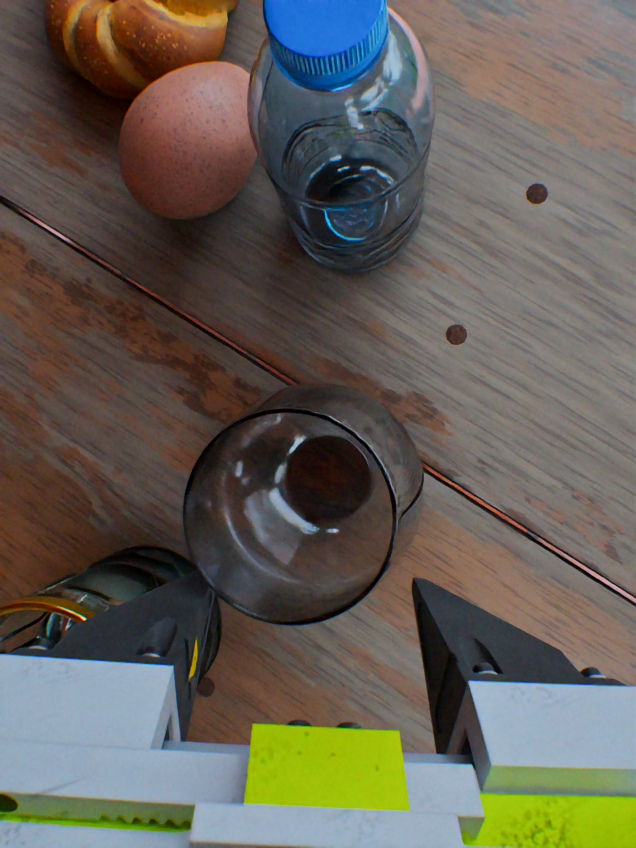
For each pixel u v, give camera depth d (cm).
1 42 29.9
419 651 26.9
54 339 29.6
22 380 29.9
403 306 26.8
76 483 29.5
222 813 8.7
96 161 29.1
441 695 14.9
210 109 22.6
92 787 9.9
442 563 26.7
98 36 25.6
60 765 10.2
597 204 25.4
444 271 26.5
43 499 29.8
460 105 26.3
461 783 10.3
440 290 26.5
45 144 29.6
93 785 9.9
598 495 25.6
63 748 10.5
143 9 25.1
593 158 25.5
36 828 9.3
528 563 26.1
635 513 25.3
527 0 25.8
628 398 25.3
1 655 12.4
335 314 27.3
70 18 26.2
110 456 29.2
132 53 25.6
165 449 28.7
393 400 26.9
